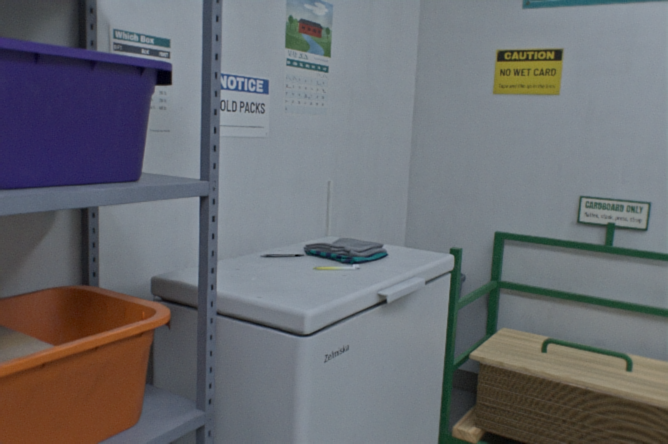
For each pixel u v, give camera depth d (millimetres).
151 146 1756
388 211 3043
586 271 2780
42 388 1119
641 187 2629
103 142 1175
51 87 1065
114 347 1235
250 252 2183
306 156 2402
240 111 2046
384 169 2956
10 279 1451
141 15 1675
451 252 2457
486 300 3038
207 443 1439
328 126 2507
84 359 1179
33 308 1442
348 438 1672
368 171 2828
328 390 1552
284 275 1765
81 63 1098
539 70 2796
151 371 1857
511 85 2867
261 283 1665
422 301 1989
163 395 1495
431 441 2207
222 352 1580
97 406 1235
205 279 1378
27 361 1059
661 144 2574
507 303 2984
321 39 2392
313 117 2411
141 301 1418
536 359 2508
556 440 2370
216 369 1597
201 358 1409
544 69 2784
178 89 1816
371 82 2756
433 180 3122
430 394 2145
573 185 2772
